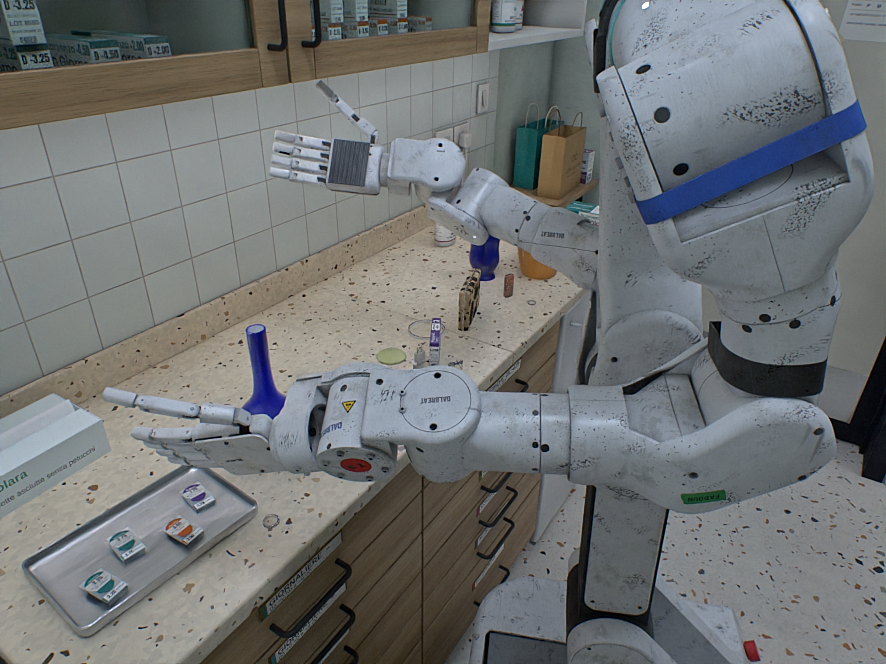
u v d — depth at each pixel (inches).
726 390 20.73
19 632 27.26
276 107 48.85
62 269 38.47
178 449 26.57
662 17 17.81
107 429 39.33
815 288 17.52
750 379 19.45
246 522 32.76
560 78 88.20
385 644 45.46
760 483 20.49
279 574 30.47
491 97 75.98
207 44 36.54
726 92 15.38
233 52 31.54
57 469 34.88
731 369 20.07
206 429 25.09
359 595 39.90
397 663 48.37
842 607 68.97
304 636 35.66
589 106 87.55
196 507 33.12
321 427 26.35
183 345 47.32
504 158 83.86
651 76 16.20
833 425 93.39
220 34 35.65
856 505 82.45
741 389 19.81
